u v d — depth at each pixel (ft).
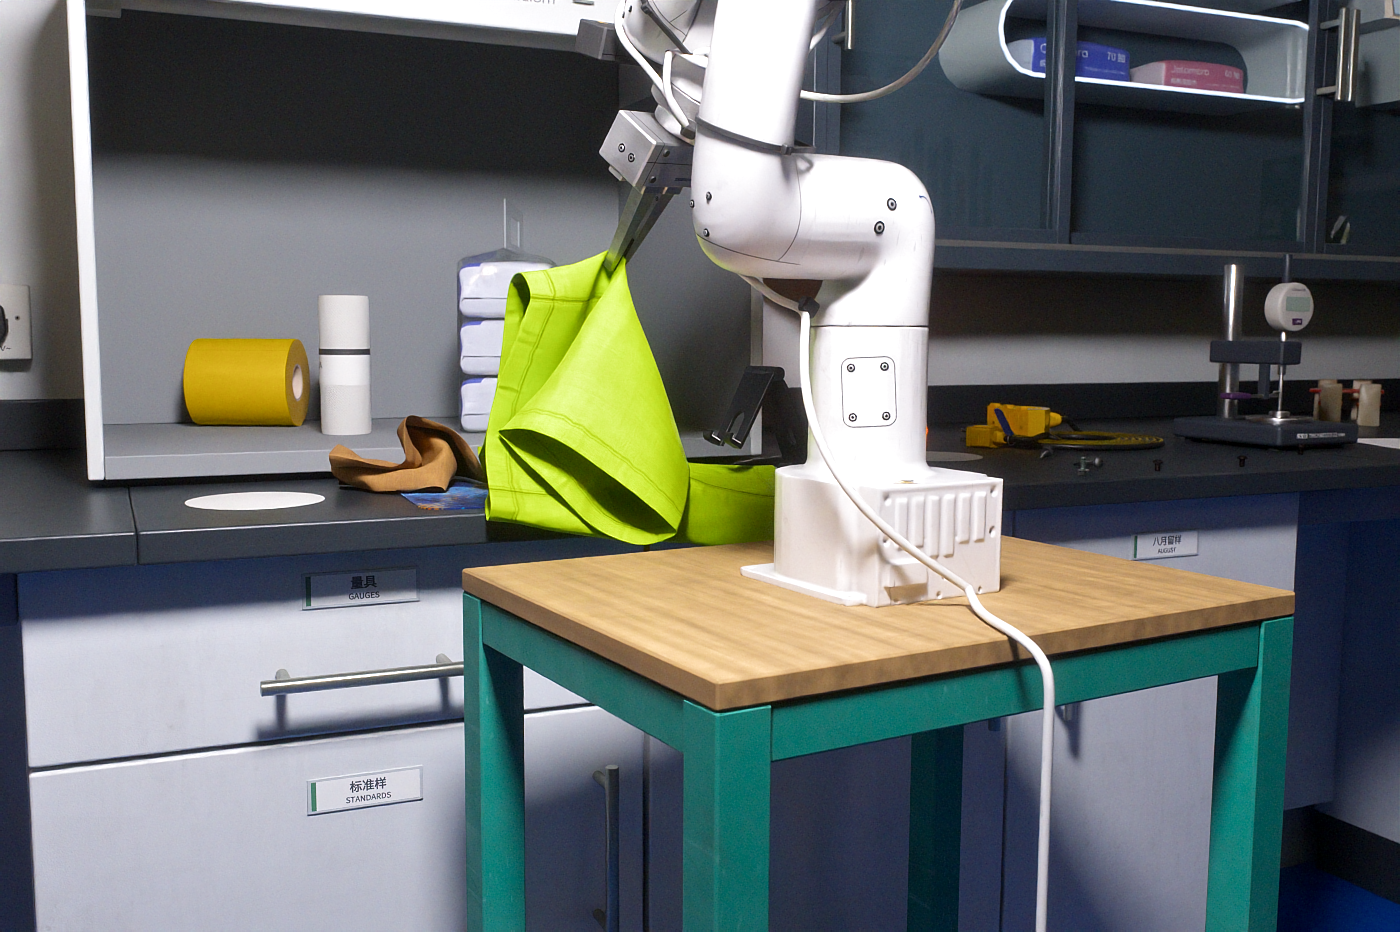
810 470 2.891
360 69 5.363
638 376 3.574
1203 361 7.568
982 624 2.534
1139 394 7.322
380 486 3.820
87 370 3.855
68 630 3.221
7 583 3.214
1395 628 7.520
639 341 3.613
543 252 5.755
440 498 3.712
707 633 2.447
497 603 2.905
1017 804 4.492
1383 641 7.594
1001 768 4.448
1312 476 4.702
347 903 3.574
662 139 3.324
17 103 5.002
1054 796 4.555
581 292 3.586
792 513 2.852
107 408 5.106
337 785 3.524
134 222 5.078
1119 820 4.690
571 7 4.336
